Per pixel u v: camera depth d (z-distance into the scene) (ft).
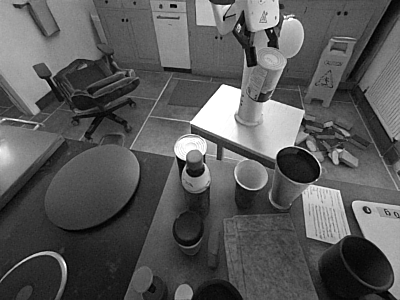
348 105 7.401
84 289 1.412
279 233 1.482
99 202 1.781
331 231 1.532
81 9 9.034
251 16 1.360
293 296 1.236
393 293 1.237
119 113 7.502
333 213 1.623
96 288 1.413
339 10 6.327
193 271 1.390
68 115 7.516
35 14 7.051
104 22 8.314
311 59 7.482
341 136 6.199
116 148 2.201
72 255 1.558
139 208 1.796
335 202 1.684
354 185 1.789
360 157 5.817
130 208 1.798
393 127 5.484
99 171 2.004
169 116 7.293
